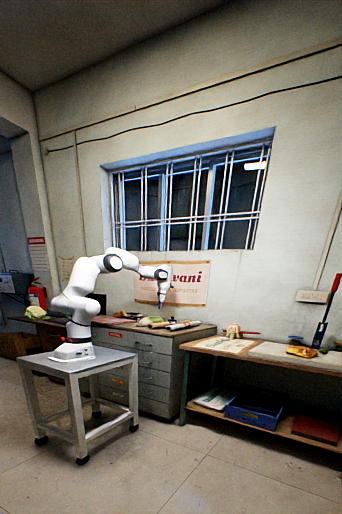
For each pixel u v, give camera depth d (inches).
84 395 85.00
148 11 54.12
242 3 50.51
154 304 86.91
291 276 64.06
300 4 47.00
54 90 75.79
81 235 90.94
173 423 70.73
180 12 53.90
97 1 52.86
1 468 49.55
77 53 65.01
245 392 75.59
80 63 67.88
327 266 59.73
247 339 71.82
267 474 52.79
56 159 84.26
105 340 68.16
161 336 58.73
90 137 75.83
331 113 50.24
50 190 90.14
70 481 47.42
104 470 50.85
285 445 63.67
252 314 72.24
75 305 44.76
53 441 59.11
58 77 72.96
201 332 69.57
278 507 44.63
